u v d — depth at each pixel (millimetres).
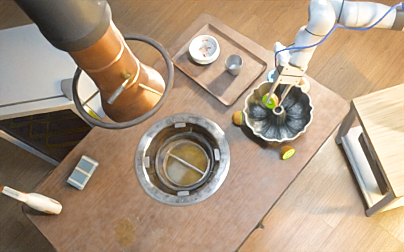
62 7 652
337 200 2171
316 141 1574
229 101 1695
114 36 815
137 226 1570
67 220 1627
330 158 2258
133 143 1702
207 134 1743
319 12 1109
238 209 1529
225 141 1634
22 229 2411
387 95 1754
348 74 2424
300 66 1253
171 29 2760
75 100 998
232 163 1598
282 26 2622
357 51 2468
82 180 1658
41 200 1530
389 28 1144
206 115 1693
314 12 1120
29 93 1722
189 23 2753
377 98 1757
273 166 1567
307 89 1636
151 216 1575
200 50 1763
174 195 1708
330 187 2202
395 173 1630
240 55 1766
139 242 1546
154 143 1742
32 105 1697
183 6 2814
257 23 2662
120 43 846
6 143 2650
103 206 1623
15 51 1820
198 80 1754
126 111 1010
